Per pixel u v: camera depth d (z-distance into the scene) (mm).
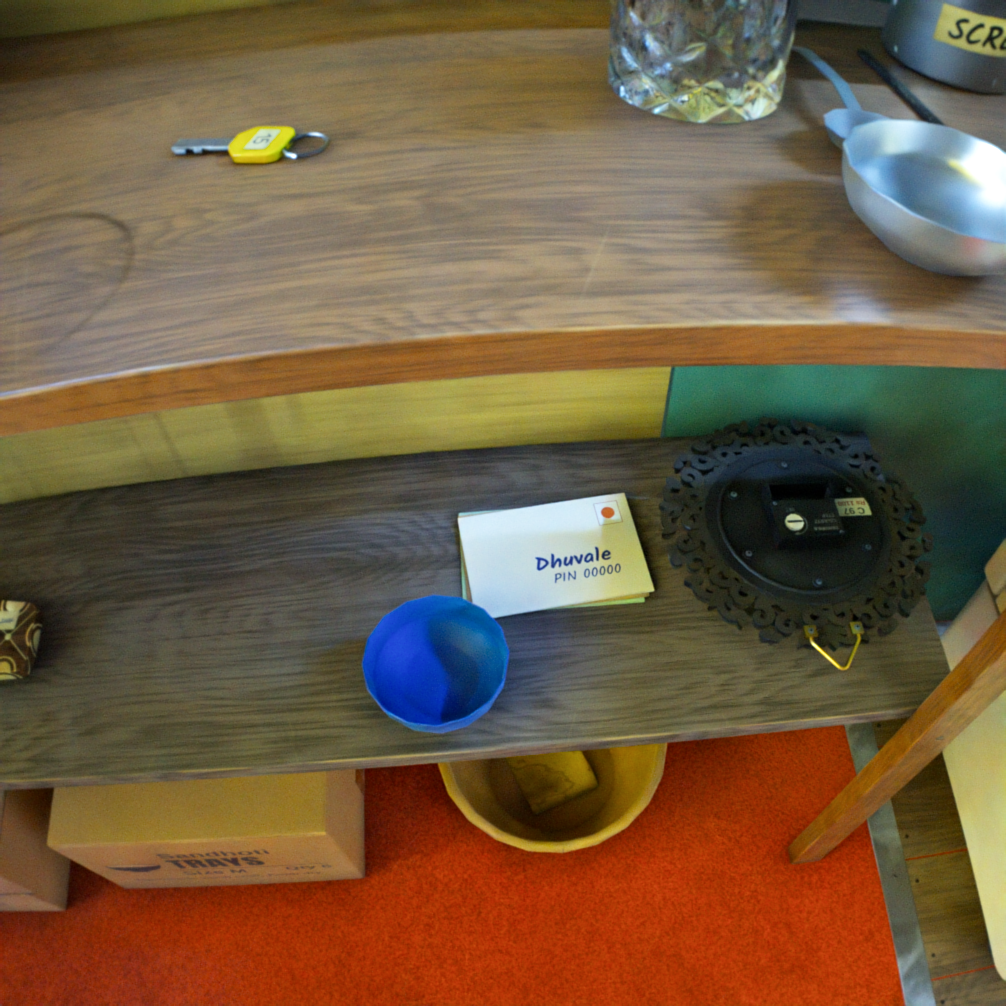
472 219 283
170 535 726
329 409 710
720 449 709
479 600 692
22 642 642
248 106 332
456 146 309
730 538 663
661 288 265
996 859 881
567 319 256
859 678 671
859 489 689
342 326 254
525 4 390
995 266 255
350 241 276
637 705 656
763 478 693
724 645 683
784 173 305
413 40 365
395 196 290
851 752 1089
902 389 751
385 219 283
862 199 262
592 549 718
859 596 642
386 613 691
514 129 316
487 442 772
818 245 281
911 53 362
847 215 293
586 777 1051
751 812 1051
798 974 955
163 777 628
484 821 926
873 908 992
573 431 771
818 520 654
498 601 692
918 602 641
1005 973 862
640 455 775
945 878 1009
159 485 753
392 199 289
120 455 719
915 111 345
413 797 1052
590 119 322
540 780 1054
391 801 1049
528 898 996
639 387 728
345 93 335
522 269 268
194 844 827
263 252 274
